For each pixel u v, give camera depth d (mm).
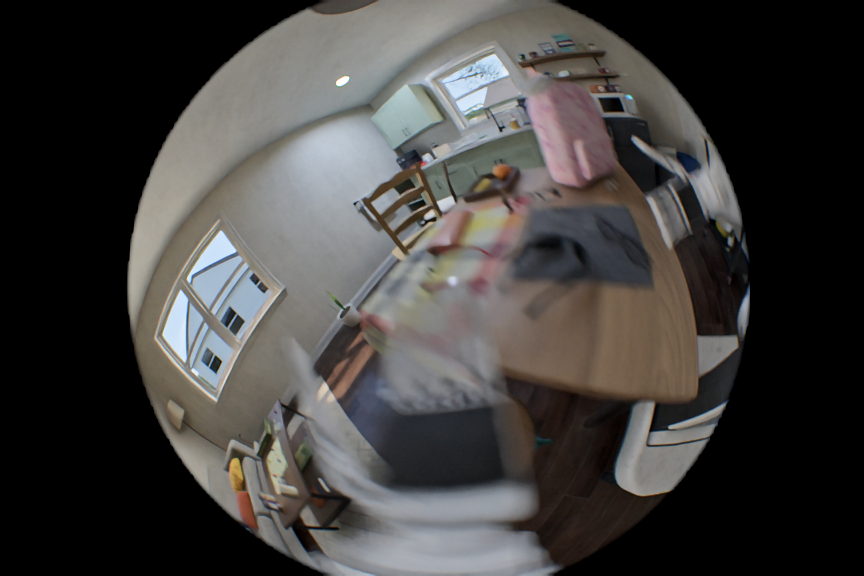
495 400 97
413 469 67
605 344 165
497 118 1647
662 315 127
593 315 198
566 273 266
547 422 628
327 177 1919
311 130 1577
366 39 516
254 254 1413
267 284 1604
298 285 1834
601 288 214
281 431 735
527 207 471
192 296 830
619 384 125
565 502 285
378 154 2382
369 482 64
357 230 2332
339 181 2047
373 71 1154
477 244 459
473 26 593
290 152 1477
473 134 1977
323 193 1925
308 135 1573
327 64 635
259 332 1476
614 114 661
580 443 469
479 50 913
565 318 221
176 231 523
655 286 153
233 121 433
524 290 293
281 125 1093
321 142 1734
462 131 2003
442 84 1562
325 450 76
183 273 710
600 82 581
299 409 1456
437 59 1173
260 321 1484
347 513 501
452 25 565
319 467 720
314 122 1564
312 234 1907
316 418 94
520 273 321
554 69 773
